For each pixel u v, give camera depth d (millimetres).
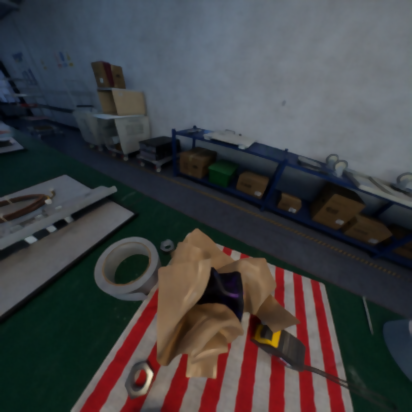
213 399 137
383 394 145
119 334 173
